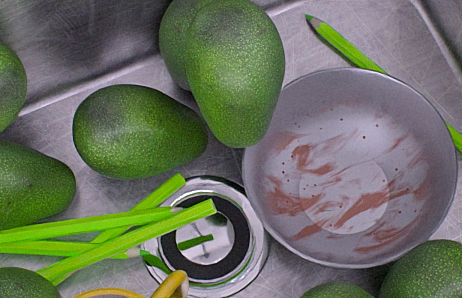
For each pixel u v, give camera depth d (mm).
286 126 860
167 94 900
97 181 877
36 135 890
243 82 764
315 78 838
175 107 842
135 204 870
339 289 756
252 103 774
